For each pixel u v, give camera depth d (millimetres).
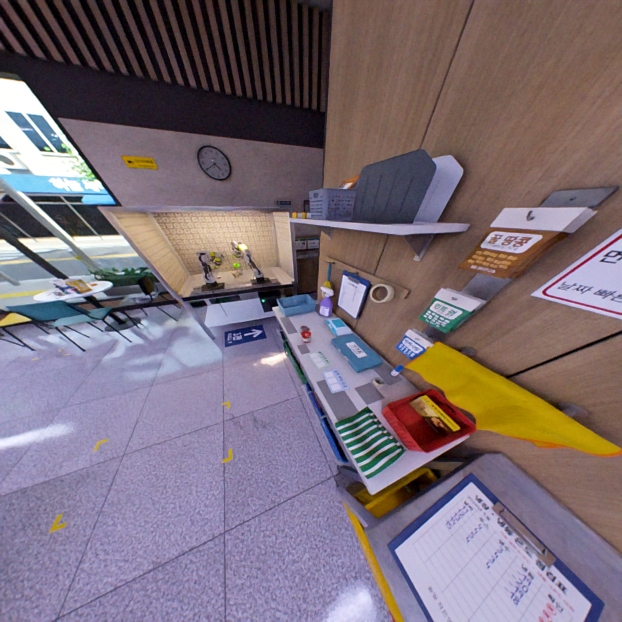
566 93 229
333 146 654
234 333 2120
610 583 319
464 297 352
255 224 1854
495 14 257
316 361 785
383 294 668
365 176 440
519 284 326
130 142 1525
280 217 1599
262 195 2137
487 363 418
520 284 325
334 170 692
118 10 1132
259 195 2127
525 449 404
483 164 318
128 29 1184
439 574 325
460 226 355
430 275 476
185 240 1750
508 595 307
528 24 237
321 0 1299
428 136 379
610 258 237
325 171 747
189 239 1755
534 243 245
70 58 1175
